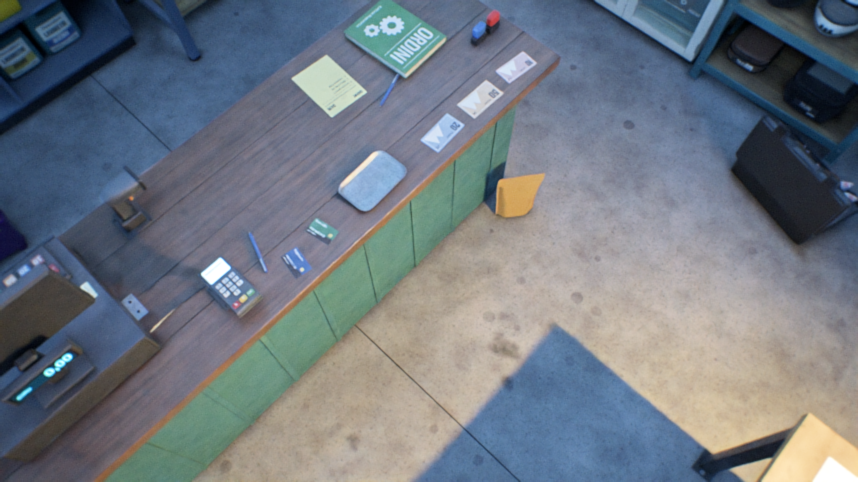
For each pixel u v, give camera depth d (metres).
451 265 2.884
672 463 2.526
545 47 2.185
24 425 1.559
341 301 2.466
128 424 1.666
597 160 3.113
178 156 2.008
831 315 2.778
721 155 3.121
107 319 1.670
